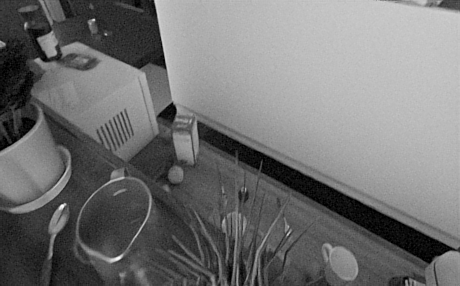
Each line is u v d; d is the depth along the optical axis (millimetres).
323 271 625
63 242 311
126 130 807
